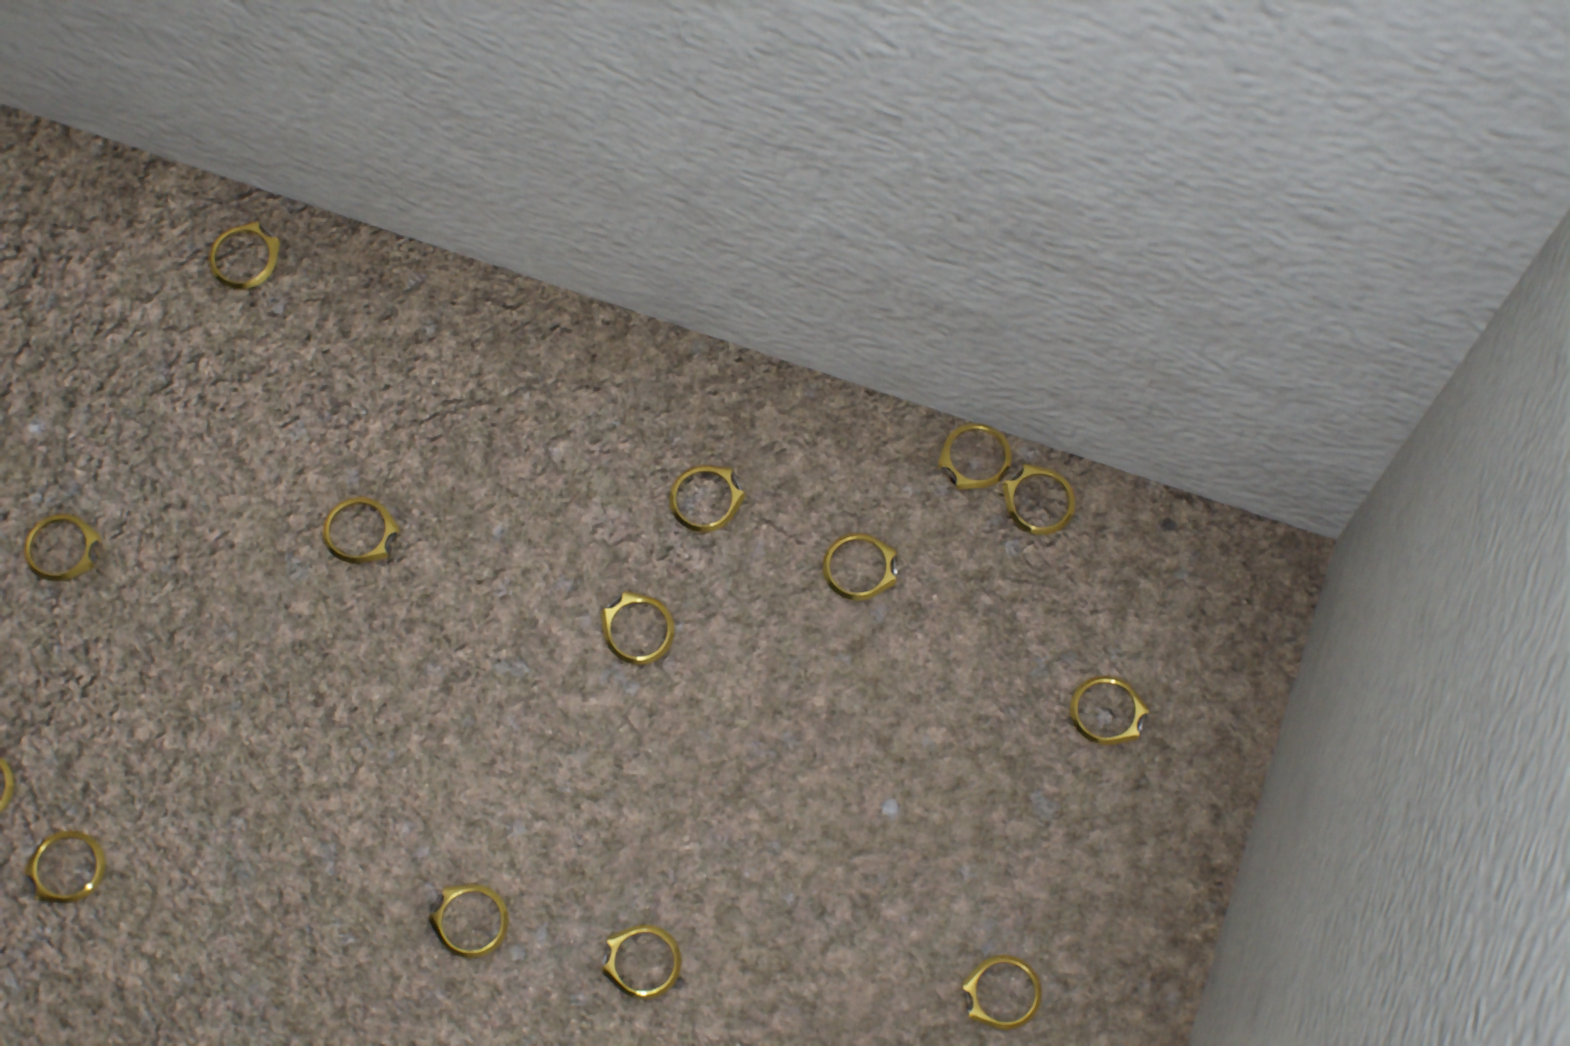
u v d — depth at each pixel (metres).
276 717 0.698
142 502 0.716
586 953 0.680
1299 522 0.714
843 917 0.684
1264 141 0.530
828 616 0.708
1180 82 0.520
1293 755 0.655
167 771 0.693
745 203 0.643
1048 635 0.707
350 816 0.690
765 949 0.681
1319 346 0.609
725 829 0.690
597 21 0.580
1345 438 0.652
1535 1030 0.332
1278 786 0.665
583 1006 0.676
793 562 0.713
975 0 0.517
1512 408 0.503
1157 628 0.708
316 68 0.655
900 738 0.698
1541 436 0.463
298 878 0.685
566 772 0.695
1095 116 0.544
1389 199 0.535
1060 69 0.531
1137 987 0.679
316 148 0.703
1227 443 0.680
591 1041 0.673
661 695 0.701
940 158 0.585
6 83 0.736
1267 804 0.675
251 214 0.742
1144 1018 0.677
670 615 0.706
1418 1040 0.399
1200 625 0.709
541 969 0.679
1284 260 0.575
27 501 0.716
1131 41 0.512
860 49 0.551
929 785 0.695
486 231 0.717
